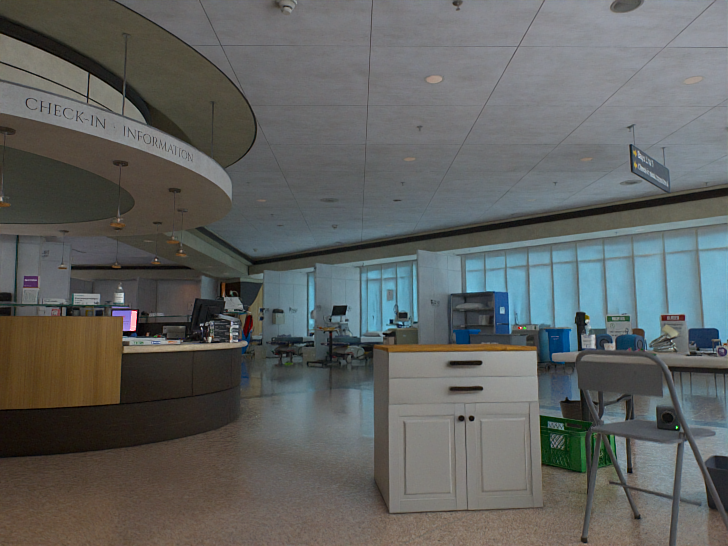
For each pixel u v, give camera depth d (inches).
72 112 159.74
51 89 182.68
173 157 190.91
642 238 438.54
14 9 166.11
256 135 276.30
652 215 404.10
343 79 214.11
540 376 393.76
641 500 109.93
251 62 200.12
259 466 138.78
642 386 82.51
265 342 669.75
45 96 154.58
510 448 106.54
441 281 530.84
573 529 94.29
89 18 171.10
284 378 387.94
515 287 513.47
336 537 91.20
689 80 215.93
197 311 211.57
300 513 103.18
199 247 529.36
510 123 260.95
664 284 424.80
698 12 169.77
